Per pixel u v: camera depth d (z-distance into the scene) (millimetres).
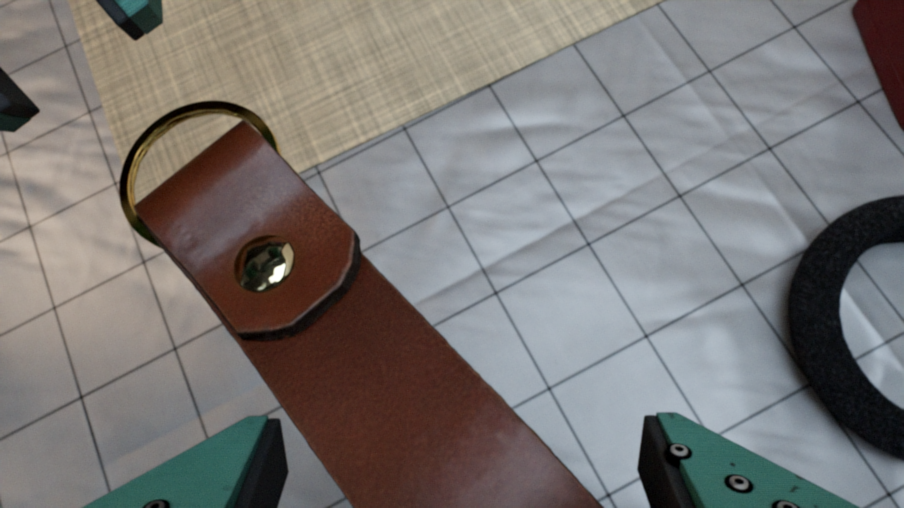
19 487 361
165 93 428
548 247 370
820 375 310
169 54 438
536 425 341
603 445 335
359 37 425
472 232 378
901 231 325
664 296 354
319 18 433
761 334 343
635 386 342
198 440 358
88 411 370
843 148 369
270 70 425
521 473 89
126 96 431
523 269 368
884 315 339
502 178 386
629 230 368
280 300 108
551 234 372
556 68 404
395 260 378
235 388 365
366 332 105
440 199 386
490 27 417
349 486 93
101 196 412
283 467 108
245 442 100
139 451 360
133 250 398
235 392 364
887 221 323
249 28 437
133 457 359
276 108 416
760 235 359
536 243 371
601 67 401
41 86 443
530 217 377
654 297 355
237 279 112
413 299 369
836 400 307
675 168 376
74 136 428
